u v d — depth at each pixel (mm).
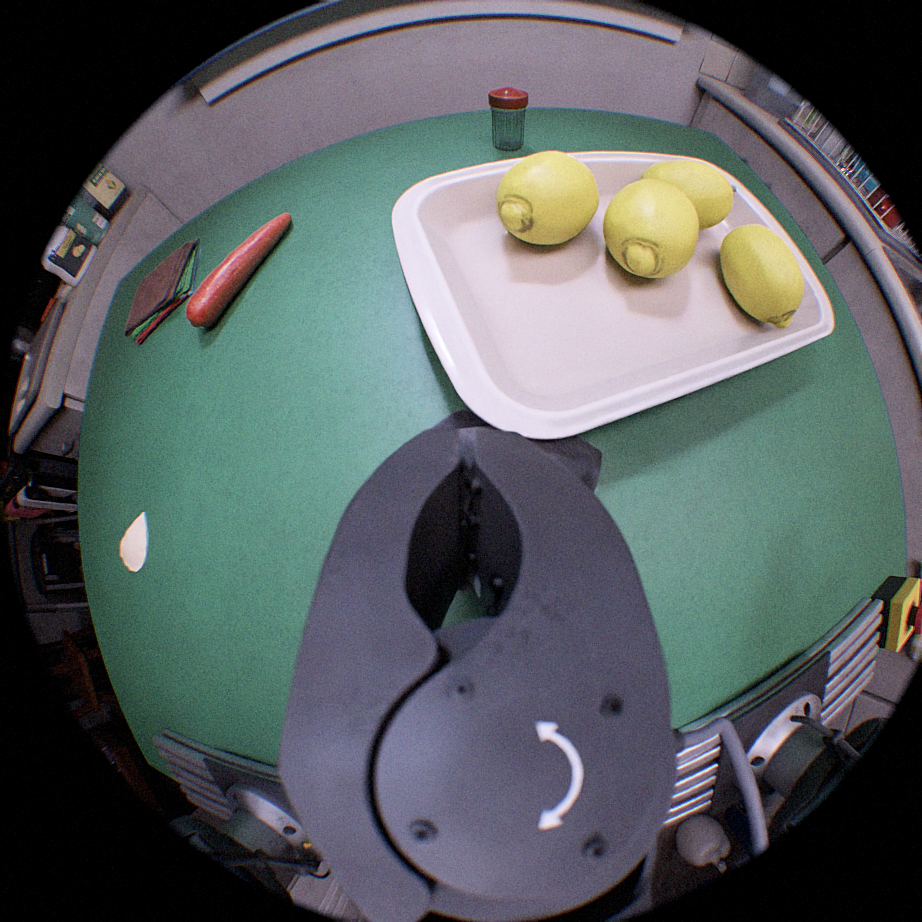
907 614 111
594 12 179
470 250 227
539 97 437
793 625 178
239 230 275
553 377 207
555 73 364
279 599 204
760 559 192
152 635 200
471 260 225
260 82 240
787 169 268
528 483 81
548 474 86
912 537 199
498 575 90
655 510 204
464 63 335
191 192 415
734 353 168
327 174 280
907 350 185
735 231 171
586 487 81
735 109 271
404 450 95
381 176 271
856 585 174
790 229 247
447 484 86
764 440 207
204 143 311
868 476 192
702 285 216
